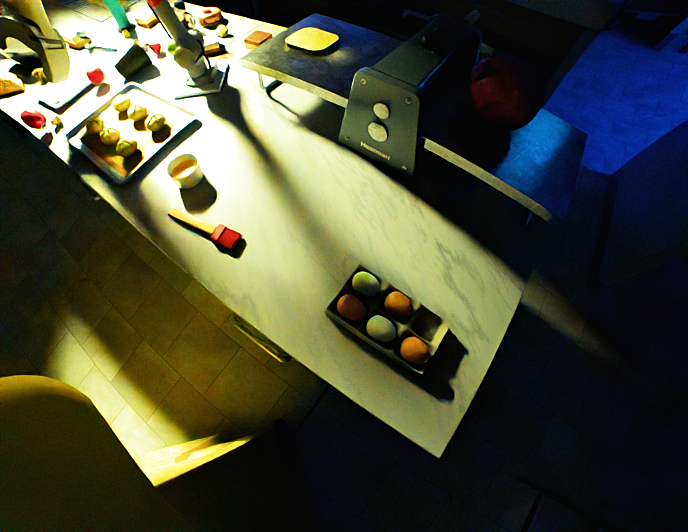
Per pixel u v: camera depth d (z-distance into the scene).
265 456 0.872
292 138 0.737
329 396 1.331
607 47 2.523
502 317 0.568
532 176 0.556
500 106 0.514
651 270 1.563
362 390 0.521
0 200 1.769
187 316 1.463
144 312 1.468
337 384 0.525
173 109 0.792
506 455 1.215
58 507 0.174
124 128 0.767
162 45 0.953
